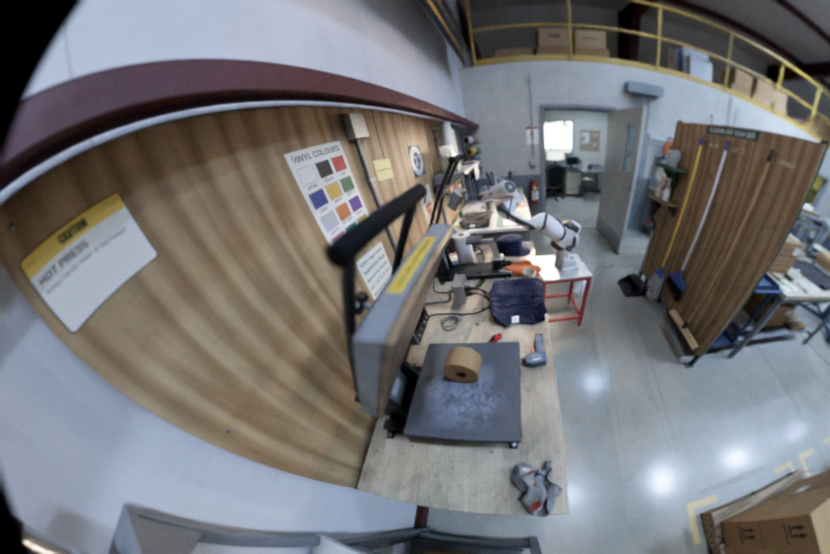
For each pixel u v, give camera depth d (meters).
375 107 0.733
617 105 2.223
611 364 1.714
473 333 1.082
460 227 1.862
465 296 1.184
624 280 2.483
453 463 0.652
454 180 1.455
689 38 2.227
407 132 1.024
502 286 1.236
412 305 0.299
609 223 3.122
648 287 2.114
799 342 1.414
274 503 0.310
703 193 1.202
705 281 1.347
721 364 1.506
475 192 3.043
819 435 0.745
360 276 0.764
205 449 0.197
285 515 0.325
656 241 1.978
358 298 0.431
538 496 0.511
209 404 0.221
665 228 1.787
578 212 4.459
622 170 2.395
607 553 0.793
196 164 0.162
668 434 1.220
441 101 1.581
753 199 0.746
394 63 0.773
